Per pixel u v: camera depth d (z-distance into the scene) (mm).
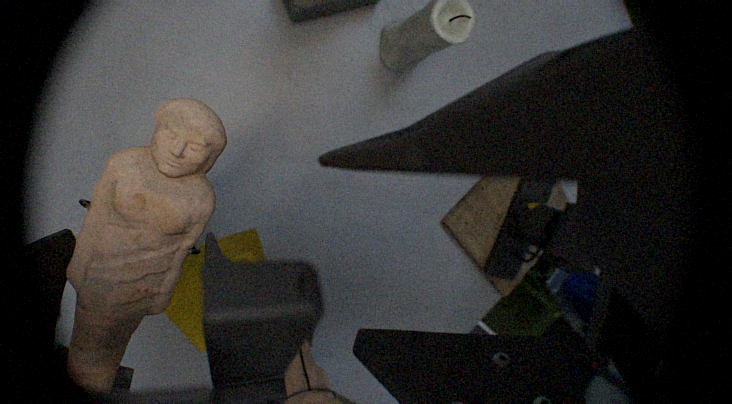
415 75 366
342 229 382
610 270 72
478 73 396
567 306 1552
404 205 405
